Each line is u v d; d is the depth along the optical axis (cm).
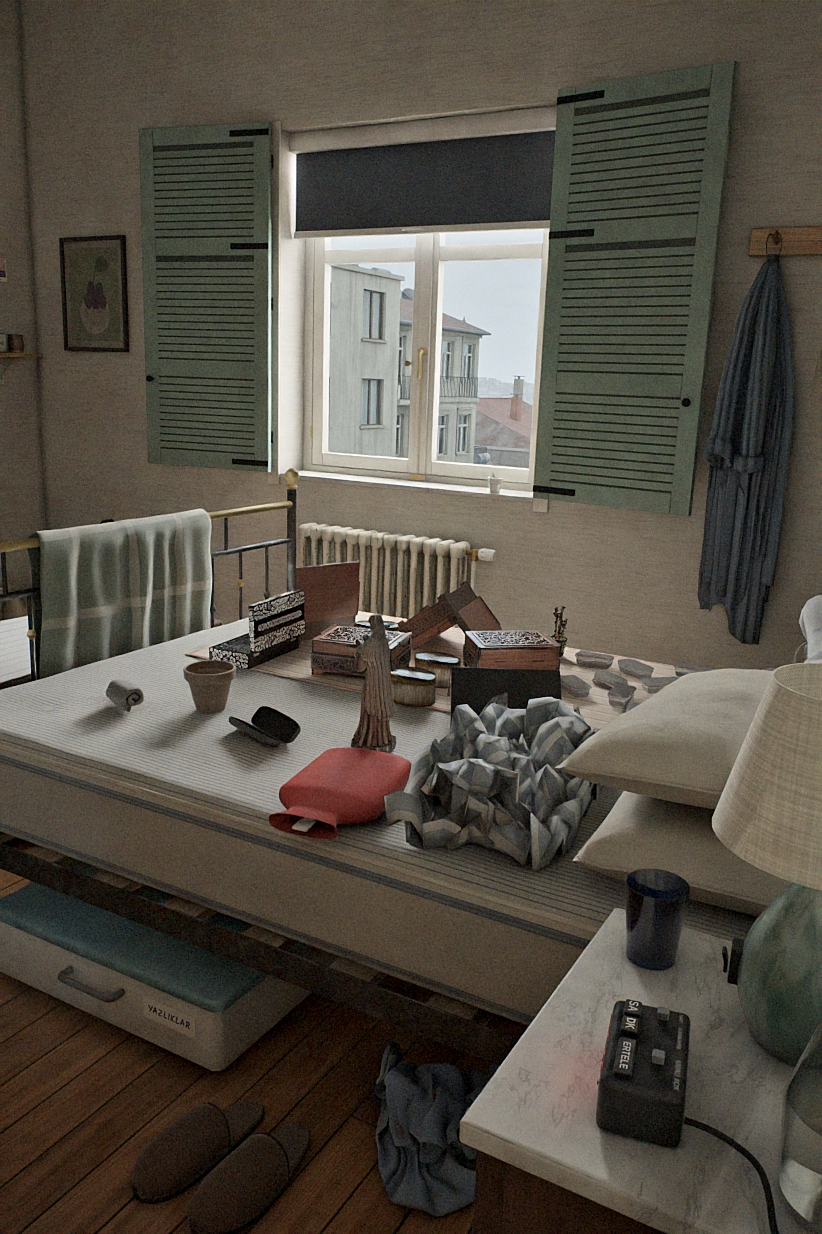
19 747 198.0
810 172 307.6
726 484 326.6
